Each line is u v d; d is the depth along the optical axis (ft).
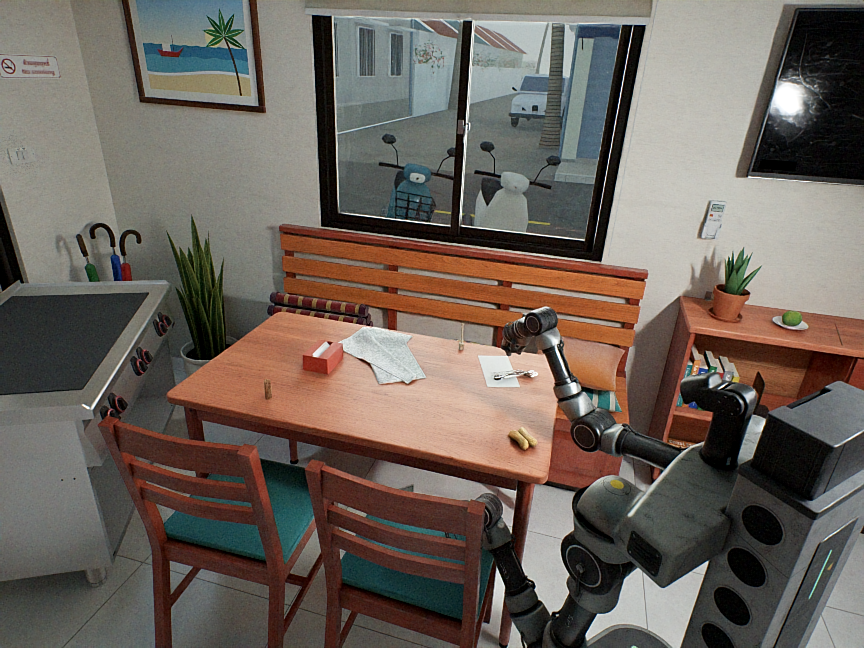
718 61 6.853
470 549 3.964
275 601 5.107
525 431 5.253
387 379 6.119
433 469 5.289
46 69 8.658
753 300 7.829
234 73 8.578
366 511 4.037
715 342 8.170
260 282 10.016
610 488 3.288
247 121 8.857
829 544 2.981
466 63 7.744
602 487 3.309
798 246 7.411
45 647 5.804
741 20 6.639
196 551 5.239
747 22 6.631
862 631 6.413
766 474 2.897
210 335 9.477
